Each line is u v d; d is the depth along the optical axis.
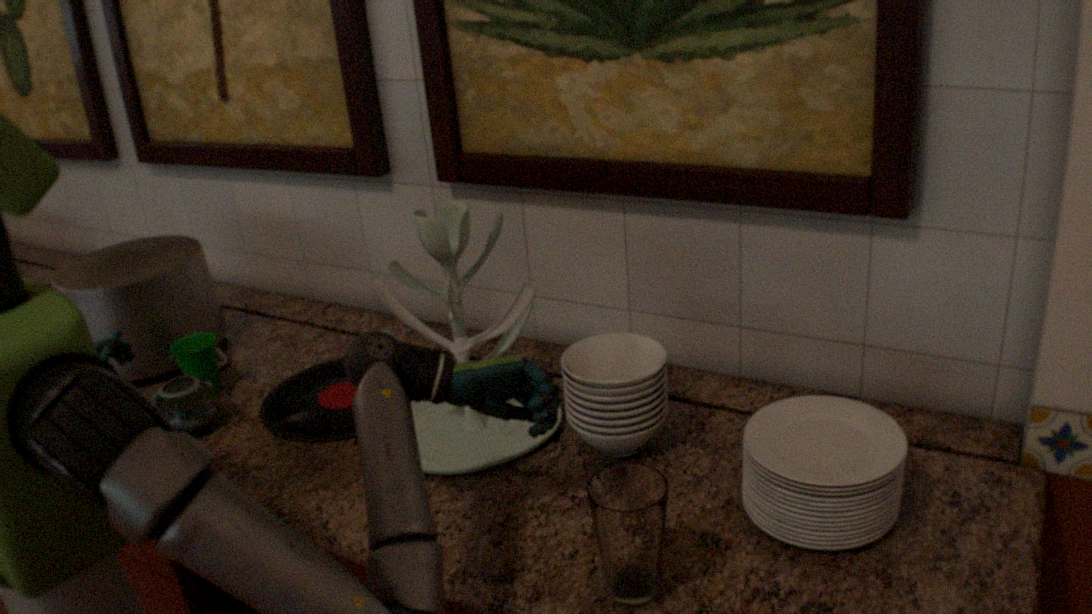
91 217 2.269
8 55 2.156
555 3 1.275
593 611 0.936
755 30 1.139
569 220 1.449
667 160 1.287
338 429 1.349
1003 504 1.022
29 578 0.790
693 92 1.221
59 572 0.824
